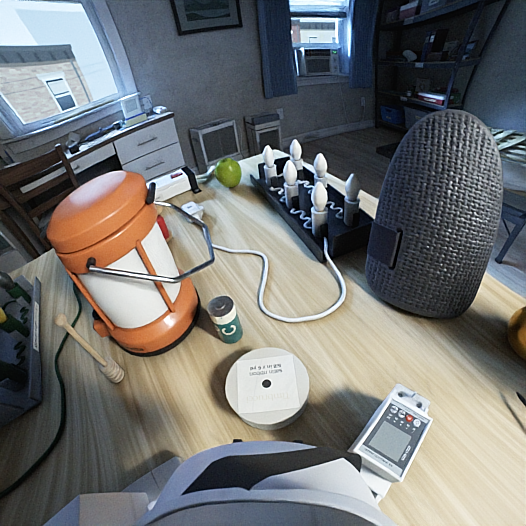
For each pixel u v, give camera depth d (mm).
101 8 1251
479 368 209
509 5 1727
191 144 2172
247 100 2170
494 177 192
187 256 393
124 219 189
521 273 1132
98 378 258
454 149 198
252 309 310
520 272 1138
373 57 2440
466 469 156
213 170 613
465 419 180
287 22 1723
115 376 250
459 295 237
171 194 532
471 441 168
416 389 212
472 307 261
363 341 261
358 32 2066
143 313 244
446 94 1989
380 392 219
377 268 284
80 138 1539
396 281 266
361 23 1996
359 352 253
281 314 300
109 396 241
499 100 1956
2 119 1301
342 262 345
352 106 2755
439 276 236
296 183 414
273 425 211
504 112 1963
